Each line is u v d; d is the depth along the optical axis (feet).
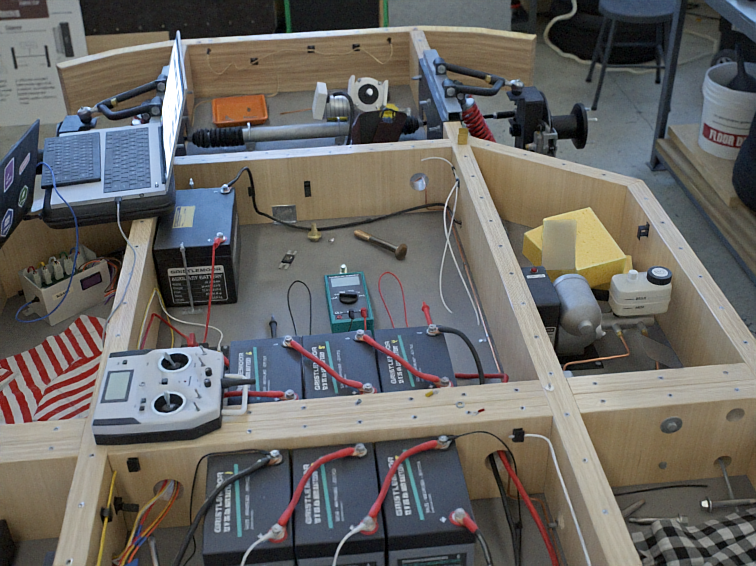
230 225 6.740
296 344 5.468
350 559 4.400
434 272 7.099
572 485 4.609
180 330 6.582
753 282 10.128
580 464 4.594
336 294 6.636
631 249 6.919
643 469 5.199
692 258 6.079
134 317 5.745
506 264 6.080
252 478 4.659
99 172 6.804
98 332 6.567
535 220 7.538
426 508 4.467
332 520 4.422
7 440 4.845
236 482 4.640
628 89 14.519
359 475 4.658
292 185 7.591
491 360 6.214
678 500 5.167
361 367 5.352
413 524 4.390
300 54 9.815
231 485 4.624
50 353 6.349
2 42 13.563
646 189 6.851
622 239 7.102
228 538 4.351
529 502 4.804
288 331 6.538
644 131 13.277
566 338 6.012
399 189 7.707
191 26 13.852
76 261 6.912
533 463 5.087
